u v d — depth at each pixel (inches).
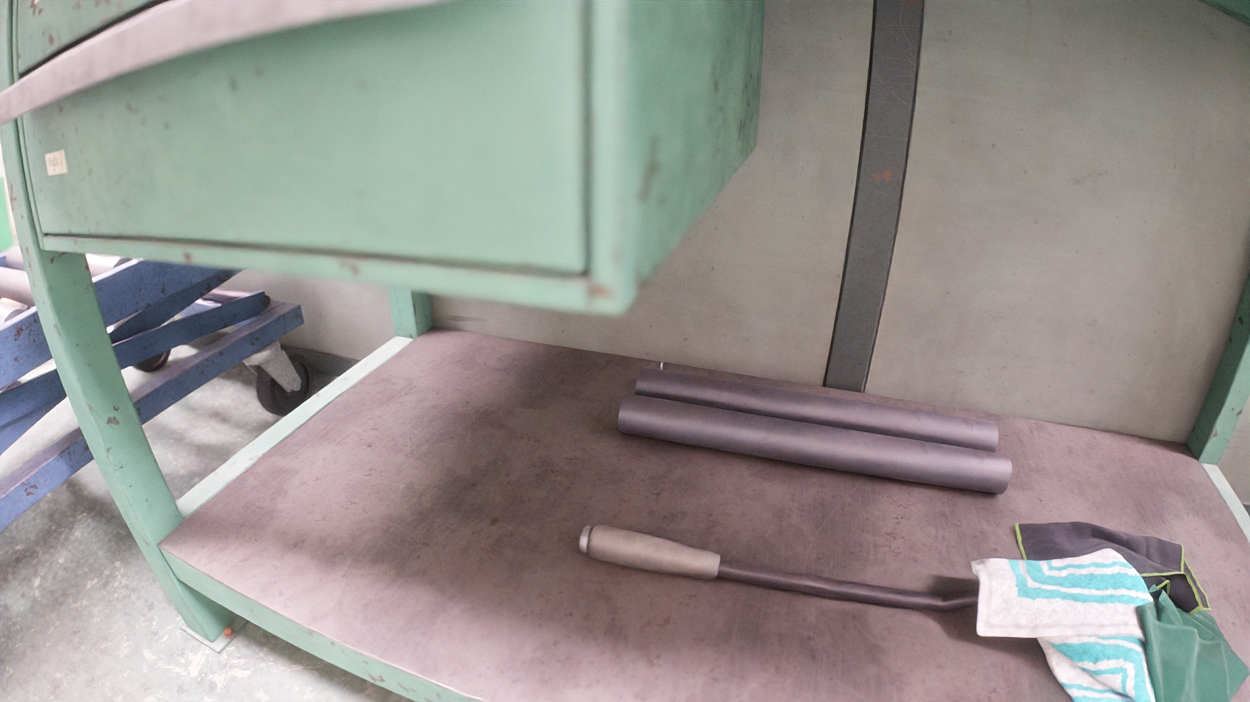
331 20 7.84
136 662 21.01
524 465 26.00
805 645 17.57
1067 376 27.92
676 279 32.78
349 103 8.41
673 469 25.92
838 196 28.11
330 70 8.24
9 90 9.40
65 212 12.41
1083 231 24.57
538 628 18.28
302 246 10.01
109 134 10.49
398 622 18.11
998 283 27.26
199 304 40.28
